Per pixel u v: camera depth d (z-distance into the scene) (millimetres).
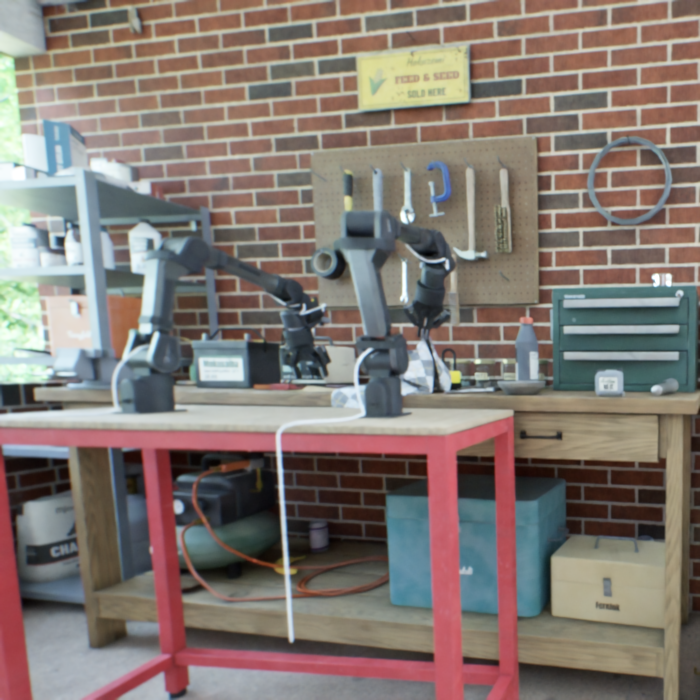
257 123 2000
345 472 2084
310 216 2001
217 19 1987
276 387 1512
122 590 1632
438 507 915
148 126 2082
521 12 1793
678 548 1285
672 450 1264
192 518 1677
